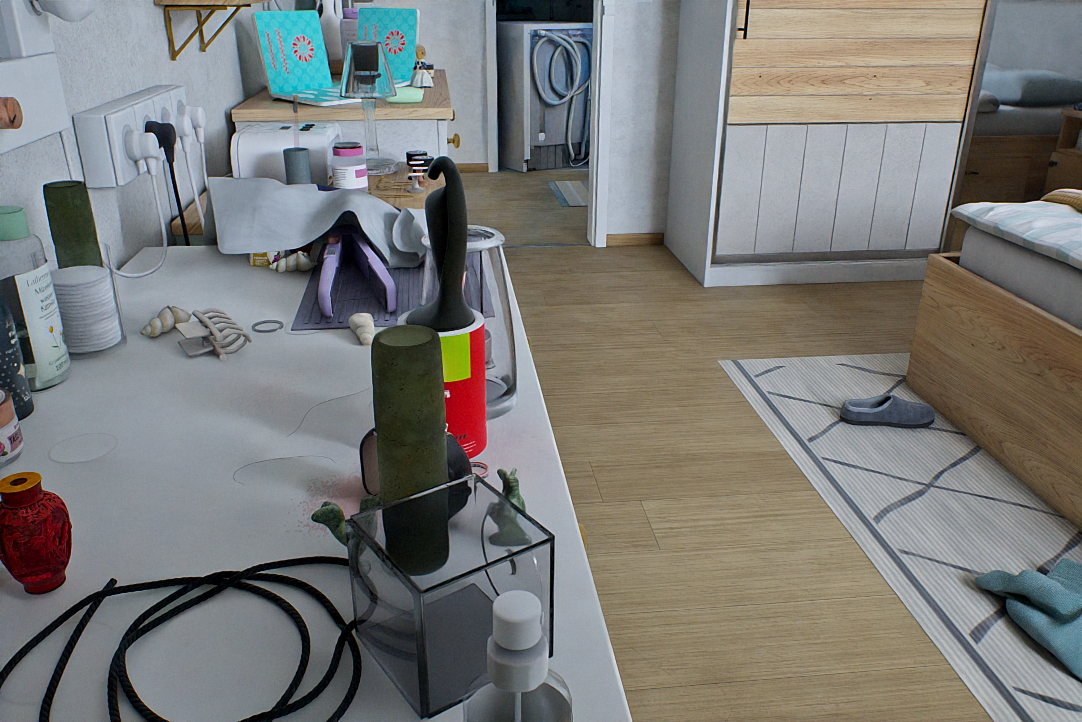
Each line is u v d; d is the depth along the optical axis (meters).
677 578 1.754
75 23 1.051
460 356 0.616
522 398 0.760
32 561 0.498
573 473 2.130
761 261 3.484
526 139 5.462
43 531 0.494
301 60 1.931
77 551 0.553
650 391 2.563
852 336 2.973
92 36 1.102
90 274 0.832
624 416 2.413
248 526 0.579
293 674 0.455
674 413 2.432
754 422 2.383
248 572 0.519
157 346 0.866
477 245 0.668
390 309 0.938
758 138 3.293
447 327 0.612
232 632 0.484
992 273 2.213
